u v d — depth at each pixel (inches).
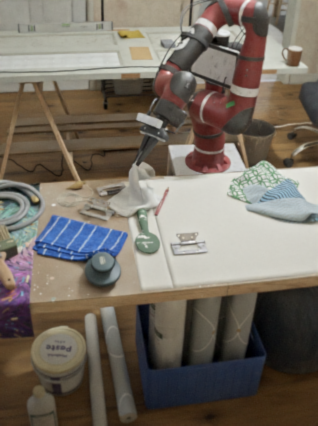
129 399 68.86
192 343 68.24
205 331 65.86
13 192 65.39
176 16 163.47
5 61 105.01
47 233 58.26
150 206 62.99
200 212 63.65
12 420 67.67
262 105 164.27
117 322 83.91
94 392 70.13
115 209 63.56
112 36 122.22
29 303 49.47
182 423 68.15
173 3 161.16
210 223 61.70
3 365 75.58
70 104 161.05
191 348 68.90
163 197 65.96
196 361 69.25
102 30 125.17
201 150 85.21
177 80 63.90
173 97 63.42
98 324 83.41
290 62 104.81
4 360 76.39
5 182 66.80
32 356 69.38
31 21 157.21
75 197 65.80
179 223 61.56
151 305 70.38
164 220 62.03
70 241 57.12
